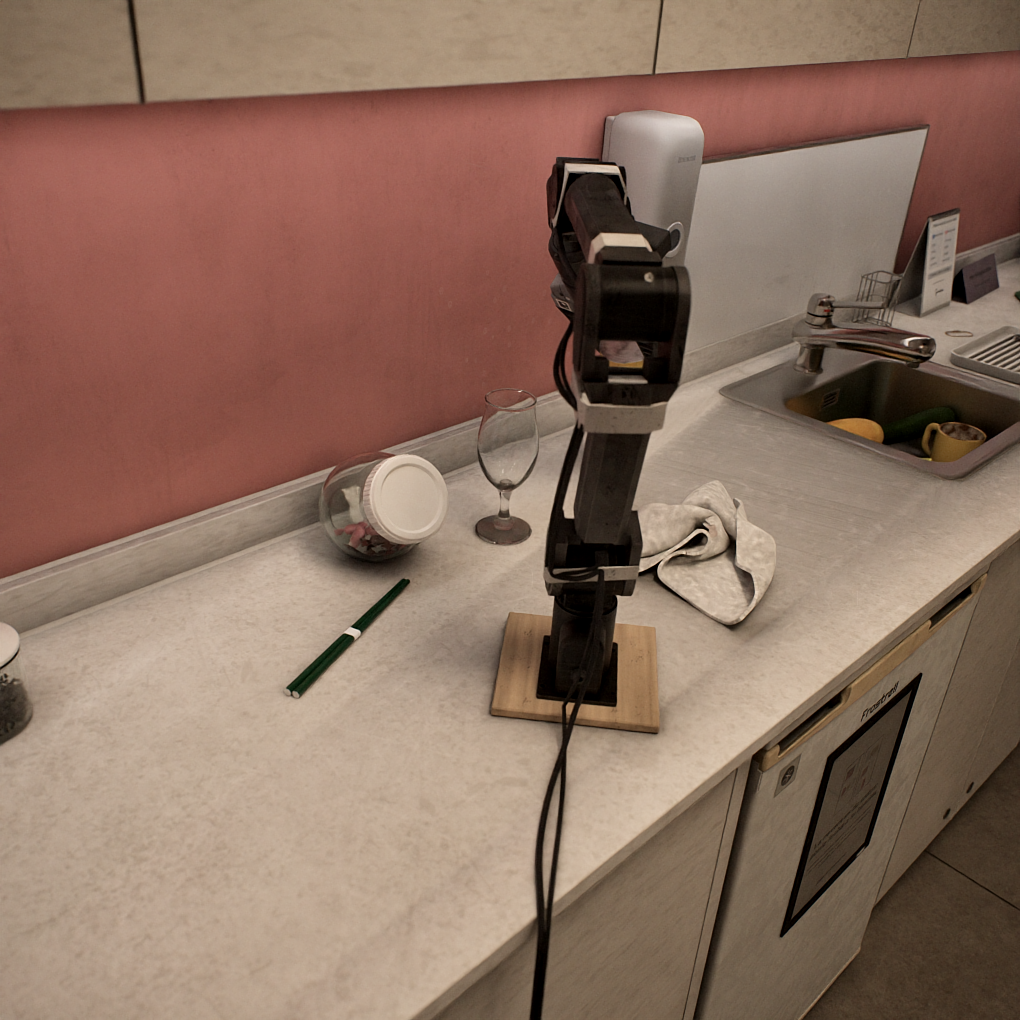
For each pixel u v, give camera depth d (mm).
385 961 737
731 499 1351
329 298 1176
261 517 1209
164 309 1036
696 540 1259
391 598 1131
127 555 1099
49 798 857
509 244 1349
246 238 1070
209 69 641
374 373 1270
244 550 1210
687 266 1631
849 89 1795
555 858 823
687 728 977
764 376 1815
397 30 726
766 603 1175
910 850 1794
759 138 1660
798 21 1061
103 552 1086
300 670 1023
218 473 1162
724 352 1812
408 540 1124
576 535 926
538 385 1507
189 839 826
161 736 929
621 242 824
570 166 986
